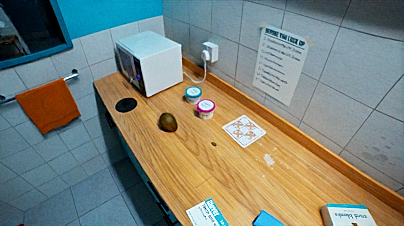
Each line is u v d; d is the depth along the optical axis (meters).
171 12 1.216
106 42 1.168
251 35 0.798
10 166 1.126
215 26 0.952
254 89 0.921
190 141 0.825
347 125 0.604
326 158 0.705
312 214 0.565
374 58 0.469
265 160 0.742
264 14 0.701
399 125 0.480
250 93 0.955
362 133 0.570
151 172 0.709
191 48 1.209
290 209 0.584
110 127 1.444
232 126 0.882
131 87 1.144
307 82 0.676
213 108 0.897
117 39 1.206
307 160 0.731
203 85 1.147
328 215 0.523
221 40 0.962
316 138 0.734
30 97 0.958
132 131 0.870
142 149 0.792
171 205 0.611
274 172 0.698
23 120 1.049
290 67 0.709
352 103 0.564
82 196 1.486
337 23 0.509
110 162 1.725
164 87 1.088
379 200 0.585
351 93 0.555
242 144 0.802
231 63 0.976
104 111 1.421
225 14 0.862
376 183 0.574
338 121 0.628
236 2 0.781
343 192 0.614
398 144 0.499
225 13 0.859
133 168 1.726
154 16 1.285
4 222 1.302
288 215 0.569
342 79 0.563
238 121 0.906
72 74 1.125
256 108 0.936
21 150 1.124
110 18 1.104
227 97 1.056
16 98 0.914
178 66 1.077
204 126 0.892
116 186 1.578
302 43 0.627
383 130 0.516
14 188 1.217
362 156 0.596
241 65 0.925
